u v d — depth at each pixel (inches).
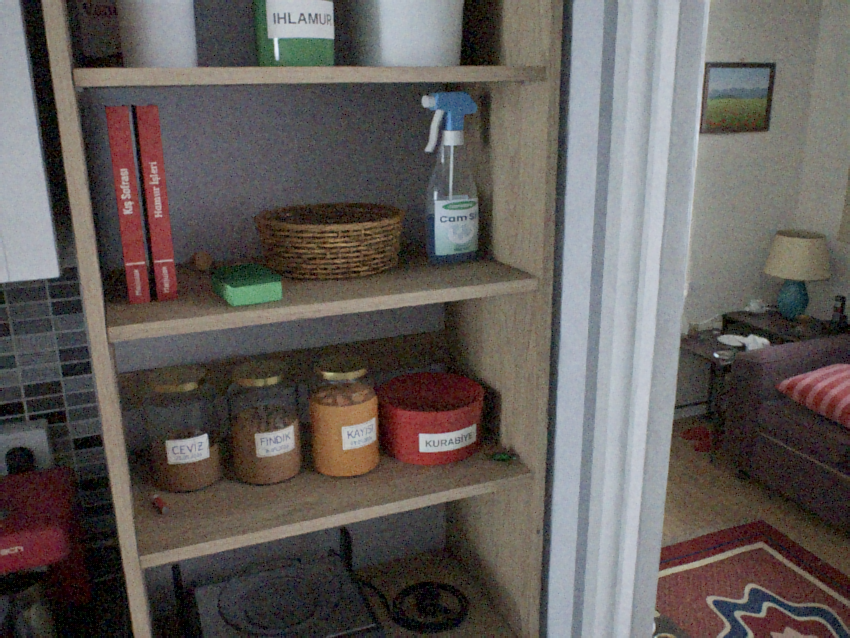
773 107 146.26
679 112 36.72
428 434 45.70
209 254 47.90
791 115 148.46
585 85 38.39
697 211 146.00
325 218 50.09
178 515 41.20
